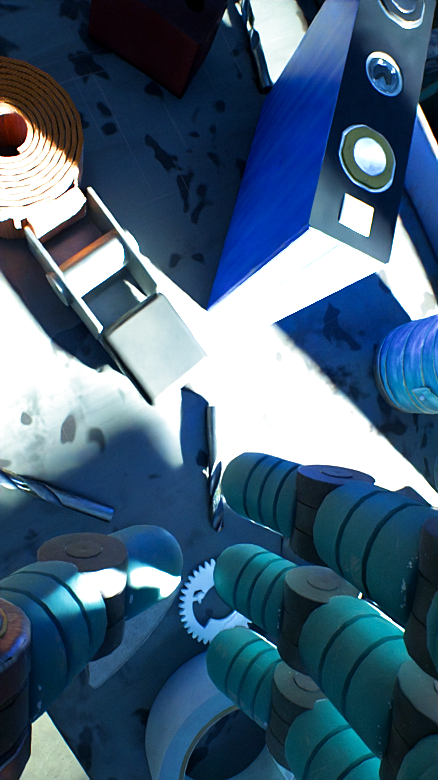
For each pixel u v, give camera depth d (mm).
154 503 287
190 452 296
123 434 283
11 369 264
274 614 145
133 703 276
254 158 296
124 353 255
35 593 117
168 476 290
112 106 290
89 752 266
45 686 104
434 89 912
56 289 254
